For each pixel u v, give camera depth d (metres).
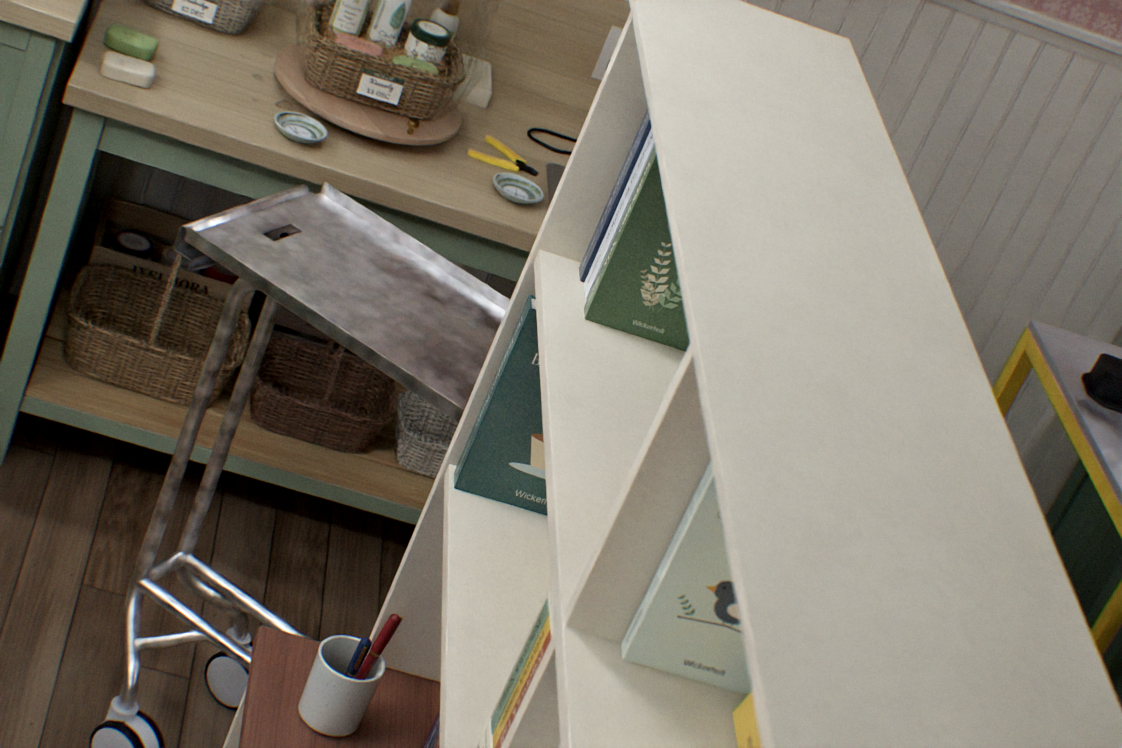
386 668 2.504
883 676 1.190
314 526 4.205
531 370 2.257
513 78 4.293
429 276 3.240
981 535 1.371
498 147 4.008
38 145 3.779
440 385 2.979
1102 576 4.527
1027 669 1.253
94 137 3.672
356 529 4.249
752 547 1.255
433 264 3.276
